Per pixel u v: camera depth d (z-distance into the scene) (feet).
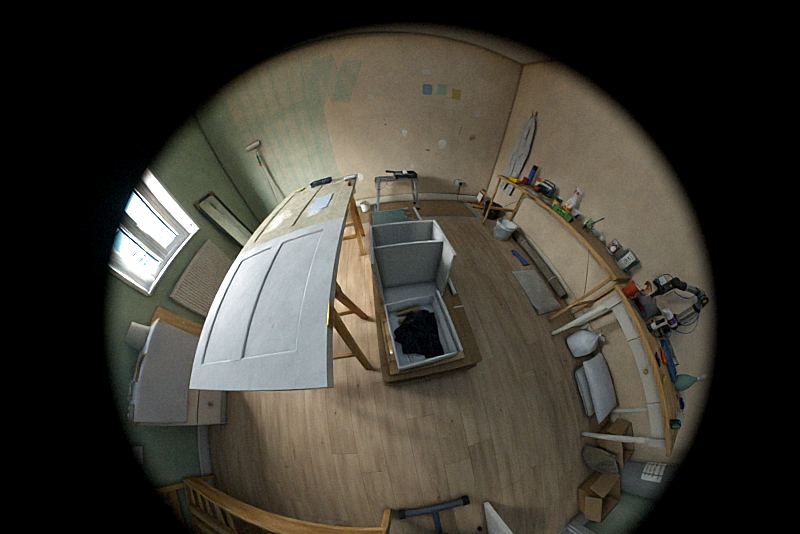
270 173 3.635
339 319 1.897
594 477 1.507
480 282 4.435
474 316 3.911
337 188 2.902
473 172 5.715
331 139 3.402
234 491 1.404
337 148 3.846
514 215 5.649
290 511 1.589
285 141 2.723
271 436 2.436
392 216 4.692
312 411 2.832
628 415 1.713
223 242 3.486
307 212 2.286
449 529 1.655
